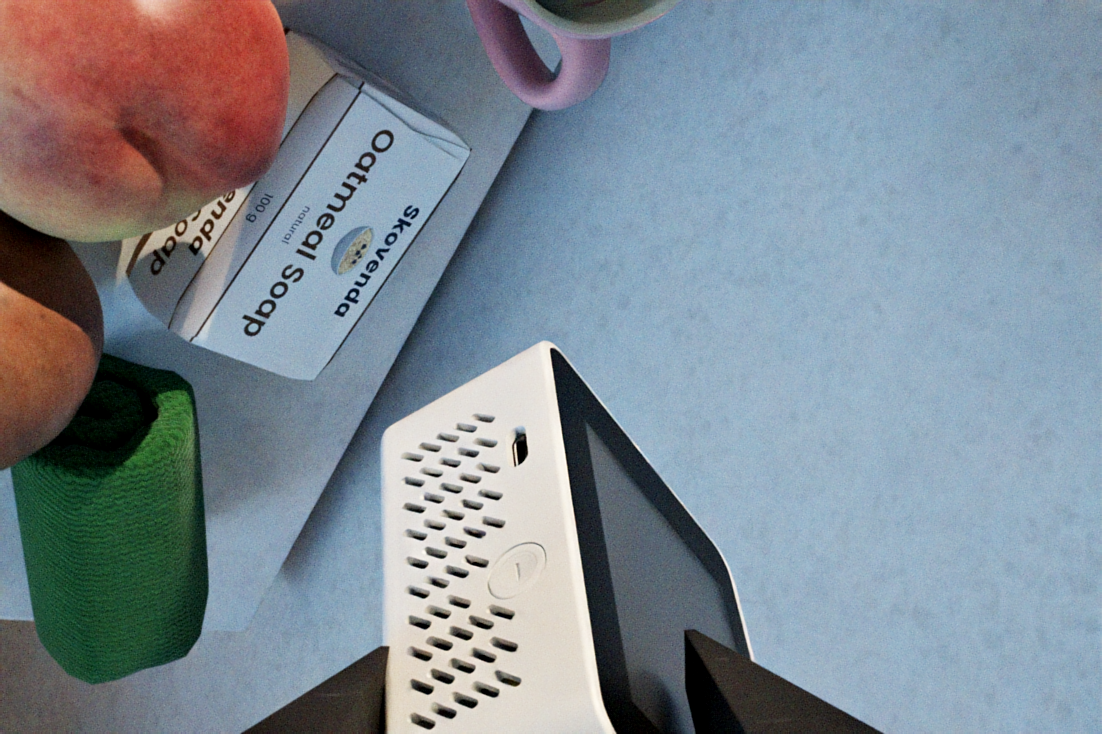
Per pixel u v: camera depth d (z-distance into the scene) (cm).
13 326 40.1
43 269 41.2
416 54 50.9
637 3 43.5
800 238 49.2
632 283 53.4
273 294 48.5
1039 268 43.7
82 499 46.3
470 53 52.1
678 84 53.5
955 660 43.5
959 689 43.3
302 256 48.3
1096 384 42.1
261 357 49.6
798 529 47.5
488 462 26.8
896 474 45.6
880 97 48.0
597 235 54.9
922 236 46.3
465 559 25.5
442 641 24.5
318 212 47.8
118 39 37.5
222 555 58.0
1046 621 41.9
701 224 51.9
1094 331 42.3
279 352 49.8
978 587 43.4
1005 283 44.3
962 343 44.9
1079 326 42.6
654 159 53.7
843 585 46.2
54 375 41.1
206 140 39.2
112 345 50.5
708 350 50.9
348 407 57.5
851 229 48.0
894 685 44.6
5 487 51.1
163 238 48.0
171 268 47.4
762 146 50.7
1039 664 41.9
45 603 49.5
